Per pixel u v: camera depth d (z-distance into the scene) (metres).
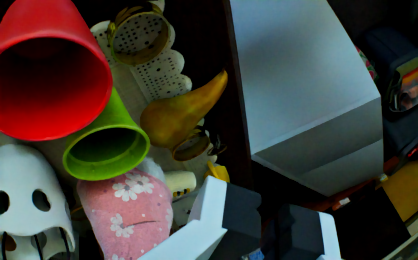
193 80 0.420
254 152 0.765
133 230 0.369
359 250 1.786
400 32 1.868
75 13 0.224
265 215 2.314
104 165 0.354
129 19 0.278
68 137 0.294
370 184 1.962
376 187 2.253
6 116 0.221
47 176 0.347
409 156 1.931
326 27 0.758
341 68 0.710
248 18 0.891
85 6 0.269
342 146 0.900
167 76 0.391
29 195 0.305
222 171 0.613
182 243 0.060
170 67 0.381
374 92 0.653
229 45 0.396
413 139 1.925
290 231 0.074
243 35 0.882
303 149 0.830
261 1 0.886
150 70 0.371
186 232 0.063
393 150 2.043
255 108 0.798
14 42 0.165
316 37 0.765
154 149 0.505
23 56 0.266
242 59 0.860
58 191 0.350
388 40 1.842
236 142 0.606
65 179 0.465
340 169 1.165
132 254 0.353
